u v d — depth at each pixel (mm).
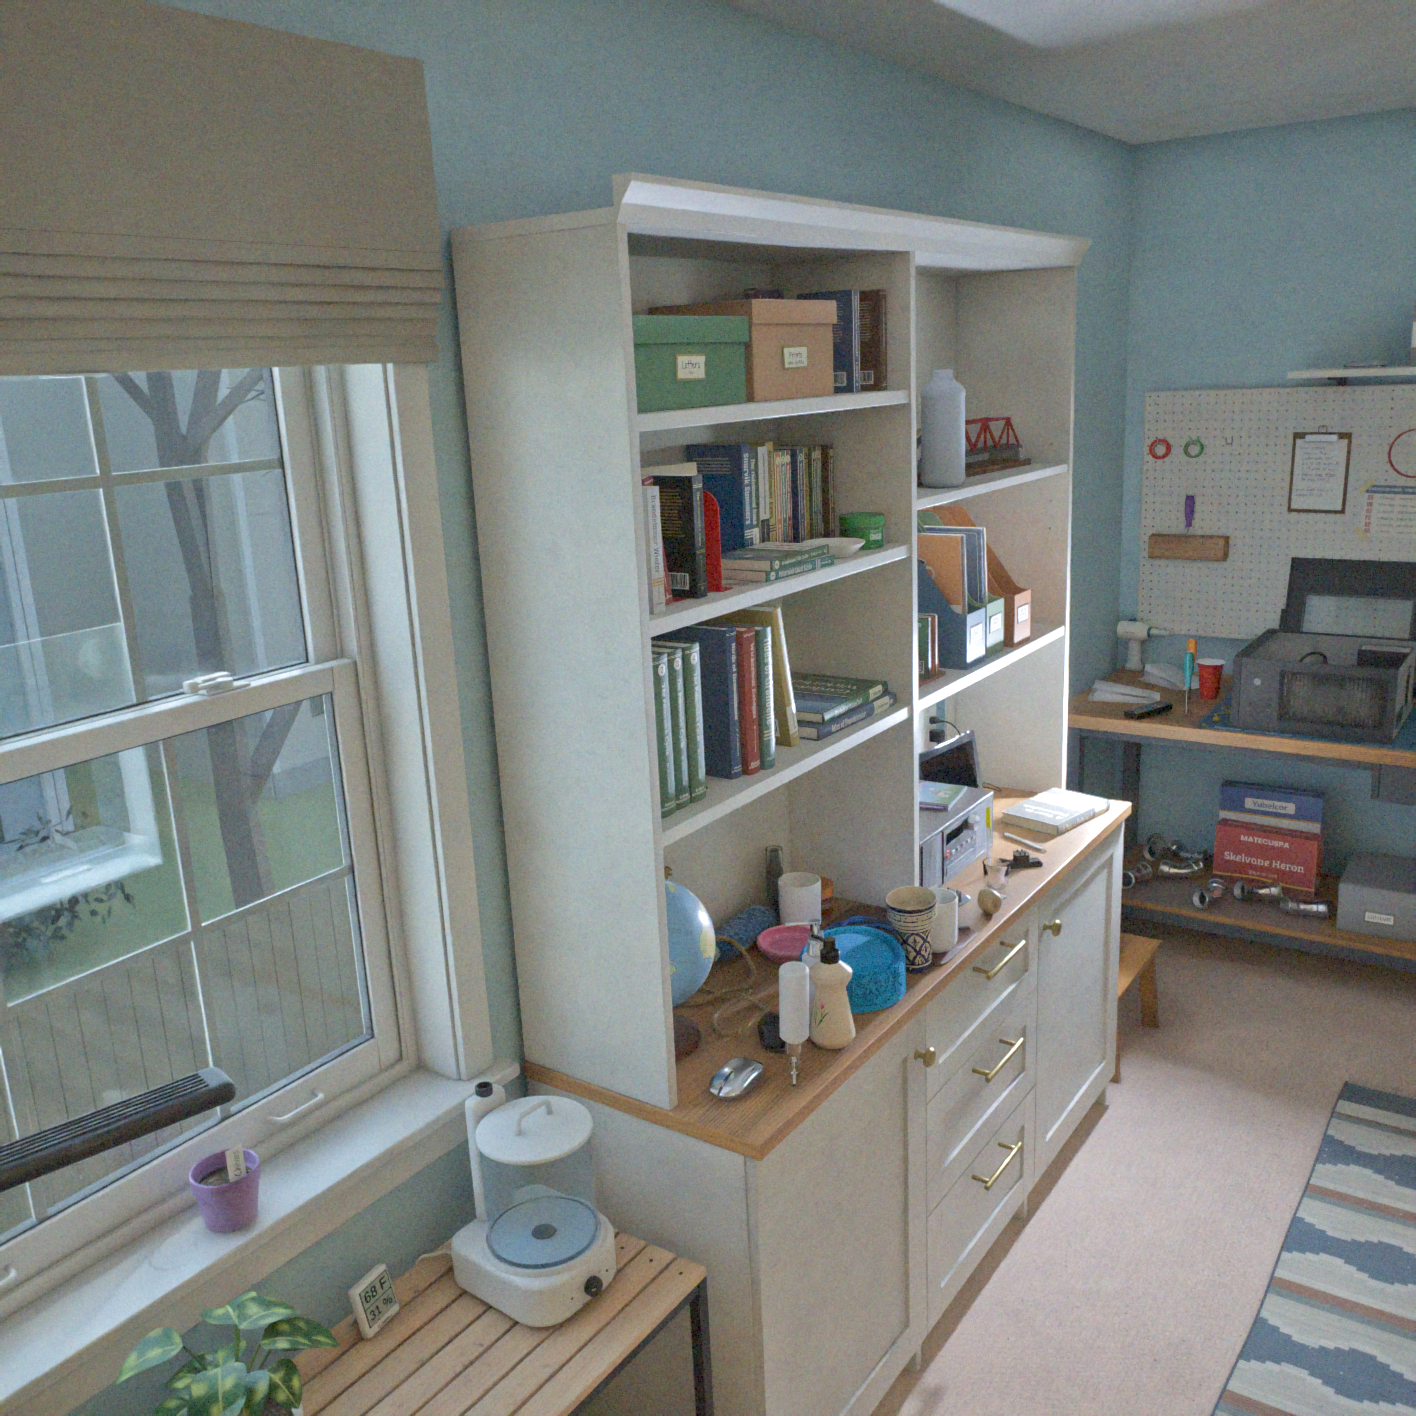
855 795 2546
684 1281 1811
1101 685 3918
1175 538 4100
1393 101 3461
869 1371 2246
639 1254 1871
